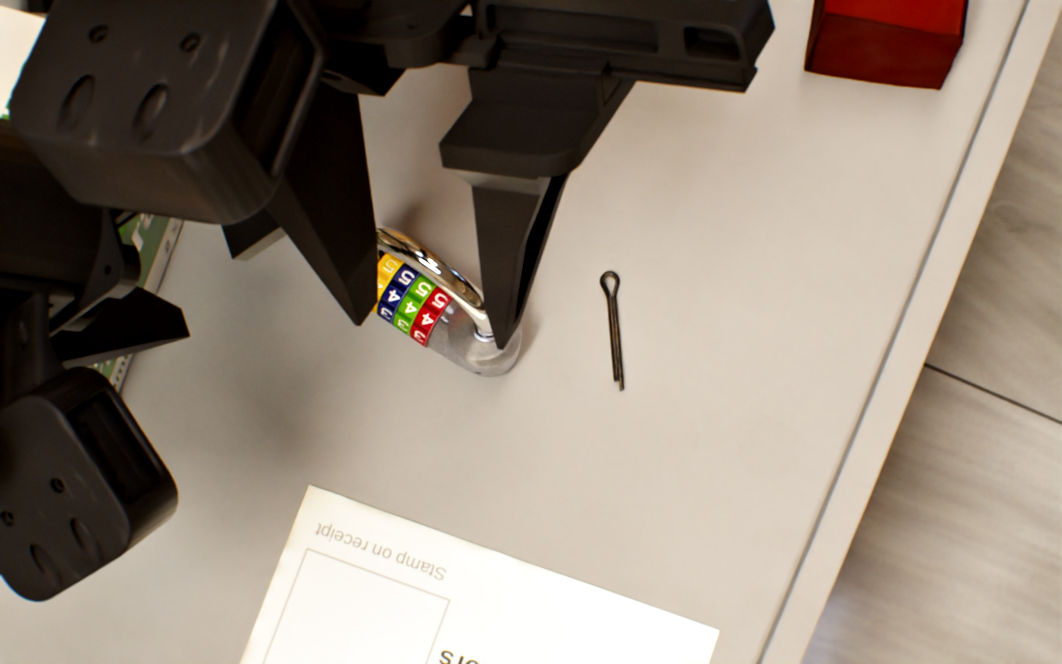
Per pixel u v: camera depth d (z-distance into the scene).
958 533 1.585
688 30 0.441
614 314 0.750
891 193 0.767
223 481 0.738
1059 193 1.654
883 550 1.582
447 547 0.731
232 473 0.738
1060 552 1.582
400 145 0.769
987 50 0.781
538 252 0.508
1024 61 0.754
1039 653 1.563
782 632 0.701
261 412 0.744
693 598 0.729
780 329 0.753
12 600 0.726
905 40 0.737
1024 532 1.586
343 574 0.729
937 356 1.620
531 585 0.728
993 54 0.781
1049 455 1.601
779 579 0.731
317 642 0.723
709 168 0.768
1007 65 0.753
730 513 0.737
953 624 1.568
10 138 0.555
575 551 0.733
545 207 0.504
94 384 0.542
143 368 0.747
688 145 0.770
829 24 0.736
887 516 1.588
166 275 0.756
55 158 0.390
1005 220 1.648
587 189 0.766
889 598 1.573
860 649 1.563
